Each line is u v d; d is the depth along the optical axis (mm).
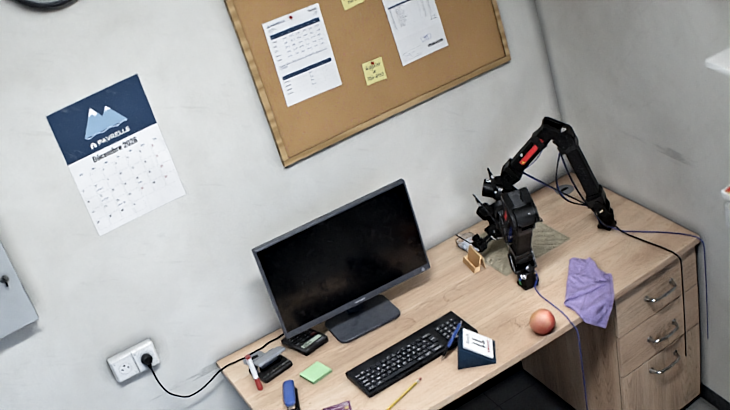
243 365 3195
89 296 3034
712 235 2758
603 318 2768
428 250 3375
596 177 3319
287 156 3045
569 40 3057
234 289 3194
